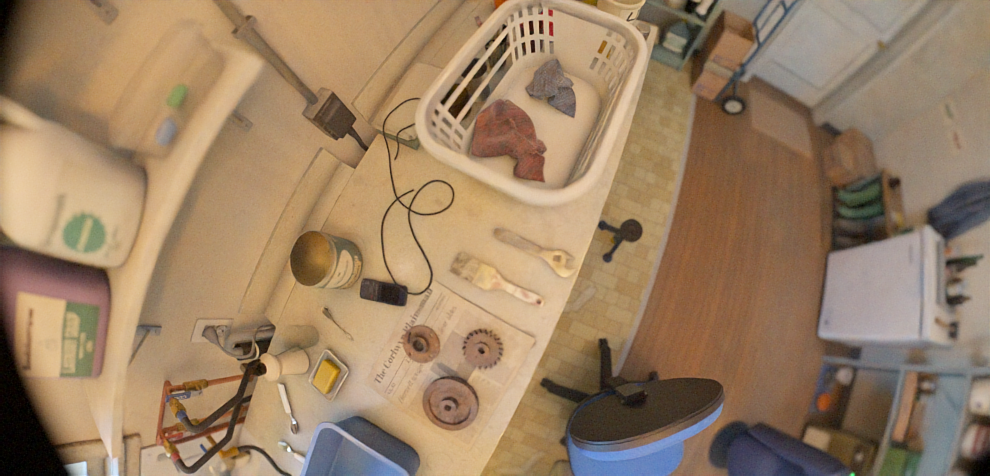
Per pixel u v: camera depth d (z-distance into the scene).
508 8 0.648
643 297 1.440
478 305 0.606
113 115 0.173
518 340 0.572
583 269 1.510
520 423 1.210
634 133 1.807
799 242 1.490
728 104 1.788
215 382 0.388
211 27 0.290
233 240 0.468
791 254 1.465
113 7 0.119
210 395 0.399
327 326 0.579
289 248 0.636
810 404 1.063
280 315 0.582
